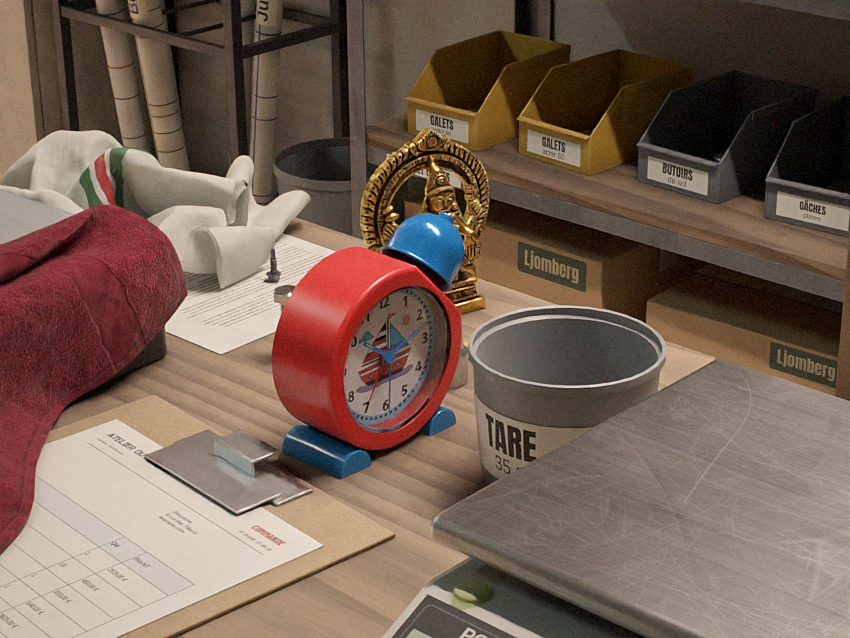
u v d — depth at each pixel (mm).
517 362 1048
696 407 867
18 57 3804
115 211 1153
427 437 1084
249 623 903
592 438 839
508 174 2797
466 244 1234
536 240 2869
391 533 976
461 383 1146
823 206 2544
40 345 1091
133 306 1136
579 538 757
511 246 2903
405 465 1052
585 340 1049
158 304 1155
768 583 724
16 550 962
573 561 740
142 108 3763
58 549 963
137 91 3733
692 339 2717
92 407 1125
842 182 2726
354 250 1055
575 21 3193
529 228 2917
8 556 957
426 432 1086
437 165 1226
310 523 987
